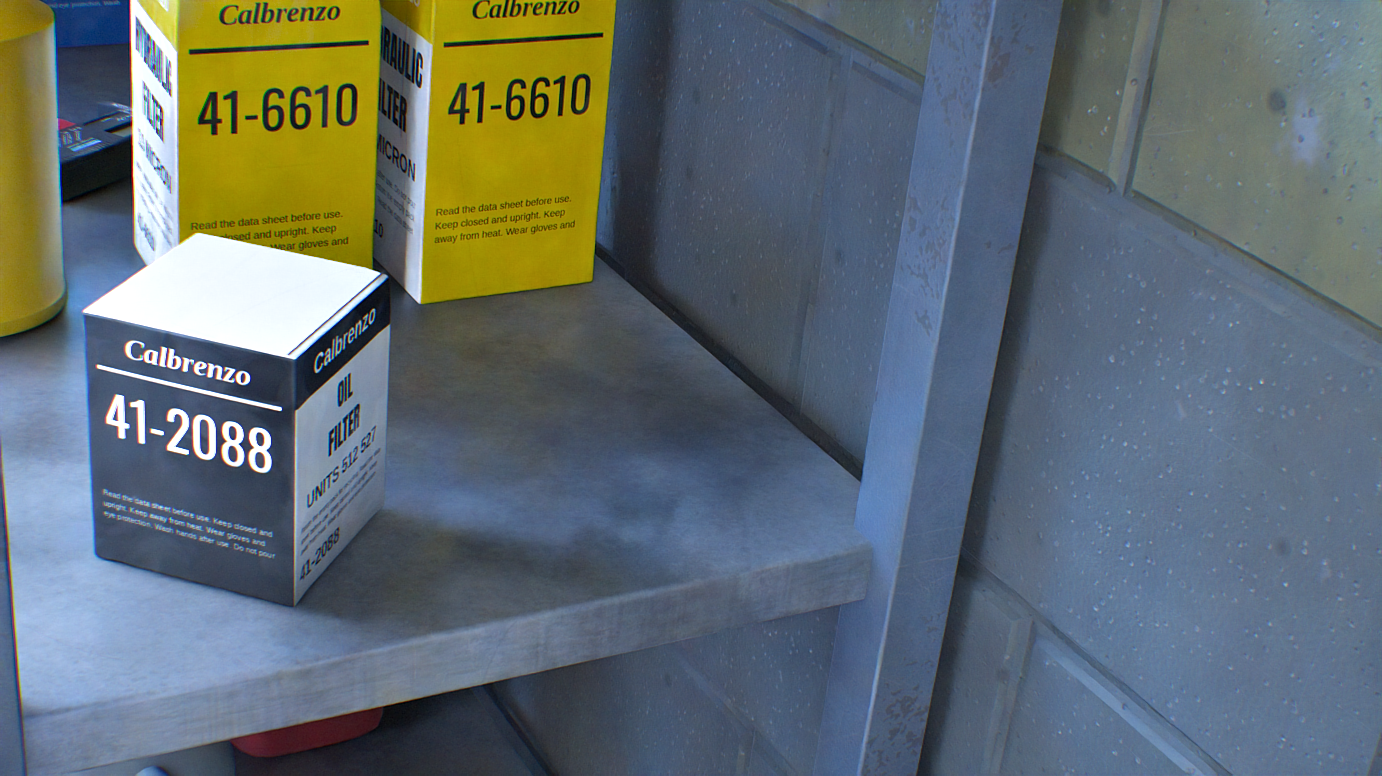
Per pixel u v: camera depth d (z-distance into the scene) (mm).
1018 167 780
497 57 995
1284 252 694
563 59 1016
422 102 994
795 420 1014
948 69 767
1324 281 679
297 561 759
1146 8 739
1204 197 726
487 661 781
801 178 969
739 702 1104
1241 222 711
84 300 1000
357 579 793
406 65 1006
